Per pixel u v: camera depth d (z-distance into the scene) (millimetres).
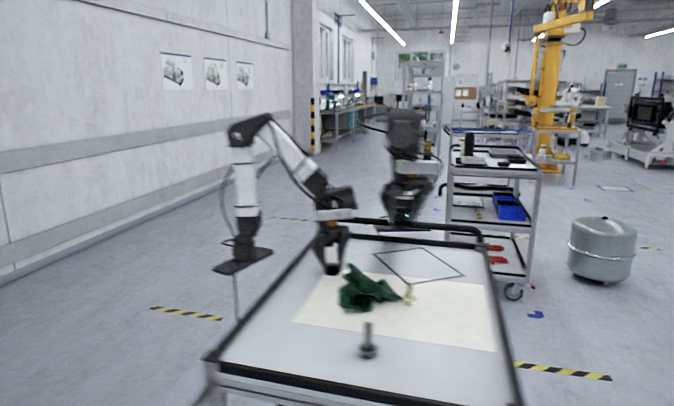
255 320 932
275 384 731
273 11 7584
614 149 8826
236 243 1206
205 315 2682
